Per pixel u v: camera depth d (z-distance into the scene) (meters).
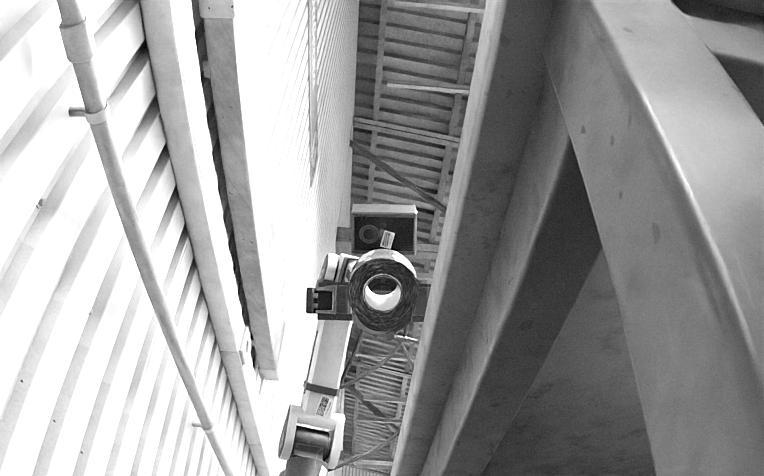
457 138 7.528
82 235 0.715
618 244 0.140
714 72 0.150
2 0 0.454
